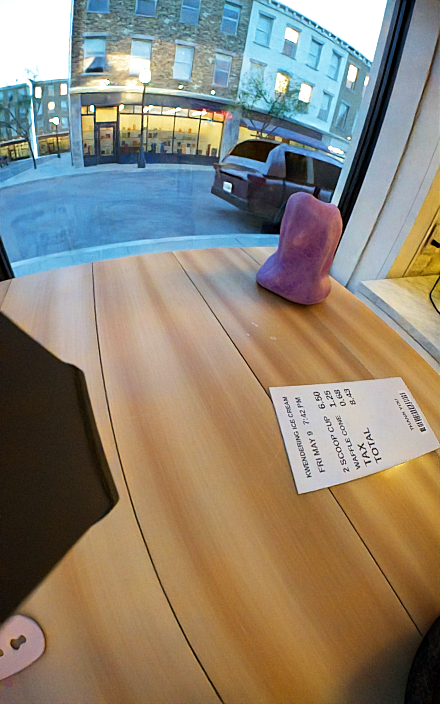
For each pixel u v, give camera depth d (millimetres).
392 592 80
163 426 147
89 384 159
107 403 152
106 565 85
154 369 178
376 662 51
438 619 59
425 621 62
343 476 134
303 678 50
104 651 53
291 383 187
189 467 131
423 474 136
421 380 210
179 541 101
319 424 161
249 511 116
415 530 107
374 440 155
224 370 187
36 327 189
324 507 120
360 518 115
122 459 127
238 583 88
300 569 94
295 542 105
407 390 195
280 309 257
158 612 73
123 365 176
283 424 158
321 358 212
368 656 54
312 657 58
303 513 117
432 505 118
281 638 67
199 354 195
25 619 51
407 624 64
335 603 80
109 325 204
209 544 102
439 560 89
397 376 209
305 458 142
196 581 87
